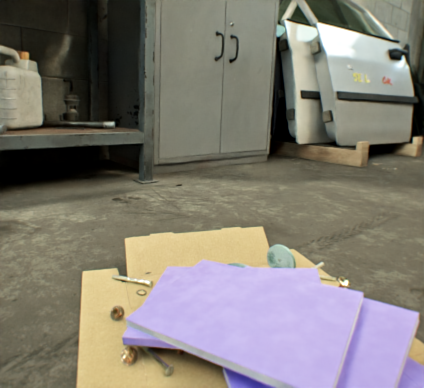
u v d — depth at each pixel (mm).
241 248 612
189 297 422
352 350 329
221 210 930
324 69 1891
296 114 1854
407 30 3786
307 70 1918
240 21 1570
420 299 512
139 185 1194
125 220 826
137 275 543
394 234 784
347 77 1892
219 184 1245
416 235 781
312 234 769
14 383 338
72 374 351
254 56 1660
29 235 716
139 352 382
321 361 296
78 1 1543
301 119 1878
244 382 319
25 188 1107
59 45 1517
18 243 674
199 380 345
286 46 1886
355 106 1894
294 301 390
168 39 1342
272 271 484
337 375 284
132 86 1476
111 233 740
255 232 637
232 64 1576
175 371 356
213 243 605
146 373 352
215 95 1536
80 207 920
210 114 1533
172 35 1351
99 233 738
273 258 572
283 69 1963
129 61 1482
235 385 316
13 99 1081
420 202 1074
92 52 1554
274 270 486
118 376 347
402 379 311
